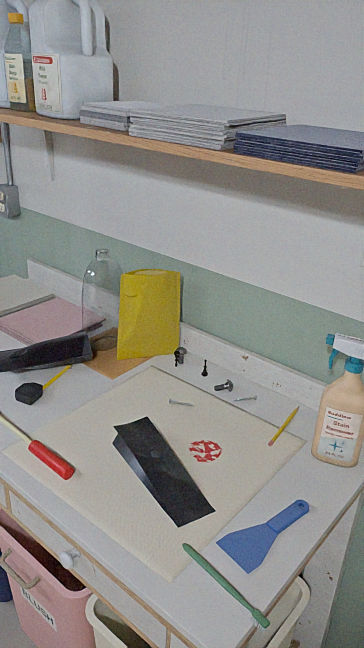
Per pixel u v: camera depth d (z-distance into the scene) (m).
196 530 0.896
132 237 1.480
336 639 1.463
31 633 1.566
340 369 1.175
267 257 1.206
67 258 1.714
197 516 0.922
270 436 1.128
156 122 0.978
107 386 1.272
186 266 1.381
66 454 1.051
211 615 0.762
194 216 1.309
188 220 1.325
